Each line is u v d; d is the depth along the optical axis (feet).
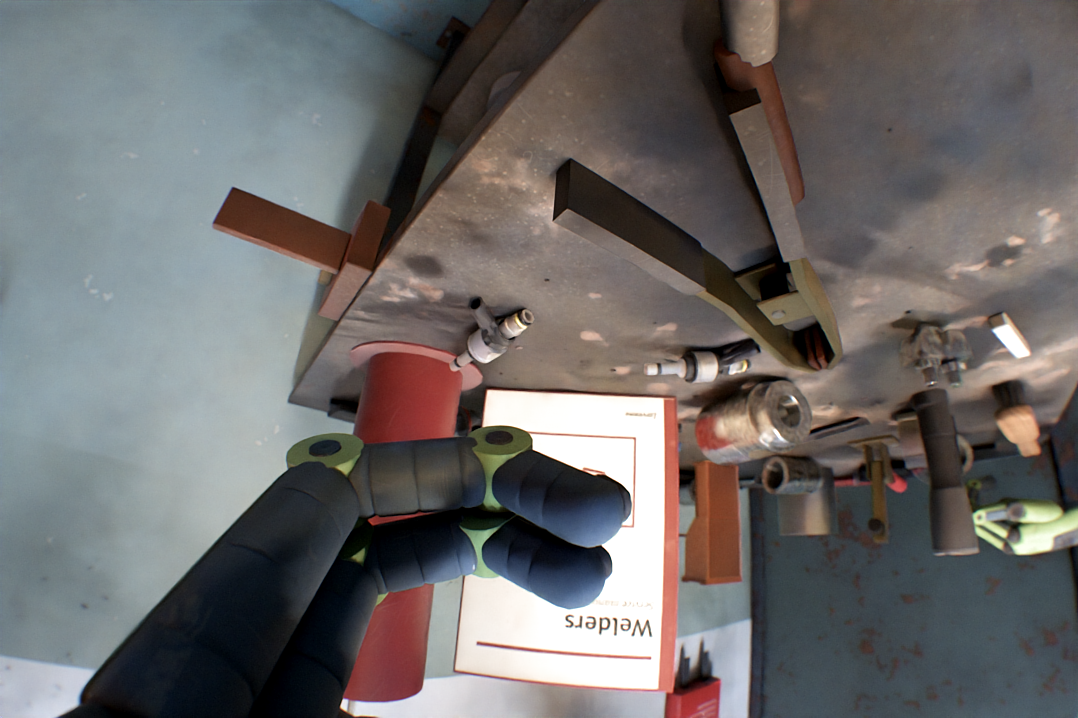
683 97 0.358
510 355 0.986
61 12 1.334
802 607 3.153
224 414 1.566
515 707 1.942
